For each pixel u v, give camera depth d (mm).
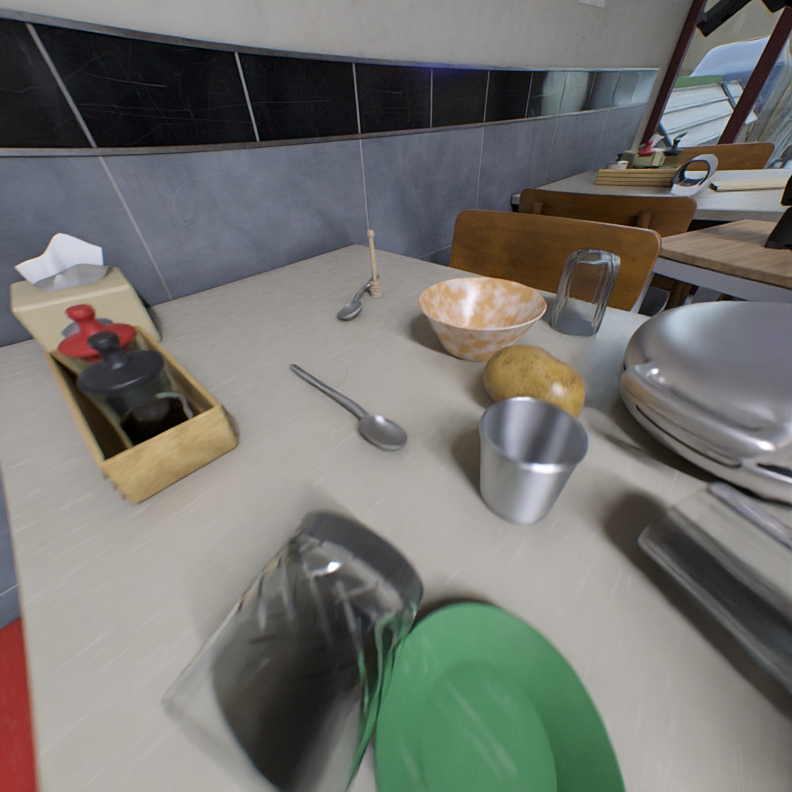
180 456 303
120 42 502
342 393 405
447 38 875
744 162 1527
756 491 262
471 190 1155
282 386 420
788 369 259
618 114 1719
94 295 451
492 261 891
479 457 320
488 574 238
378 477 307
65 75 480
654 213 895
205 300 644
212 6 558
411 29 799
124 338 323
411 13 786
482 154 1123
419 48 830
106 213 550
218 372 451
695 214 1016
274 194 712
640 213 883
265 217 717
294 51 644
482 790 163
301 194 752
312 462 324
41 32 458
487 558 246
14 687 450
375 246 957
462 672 194
